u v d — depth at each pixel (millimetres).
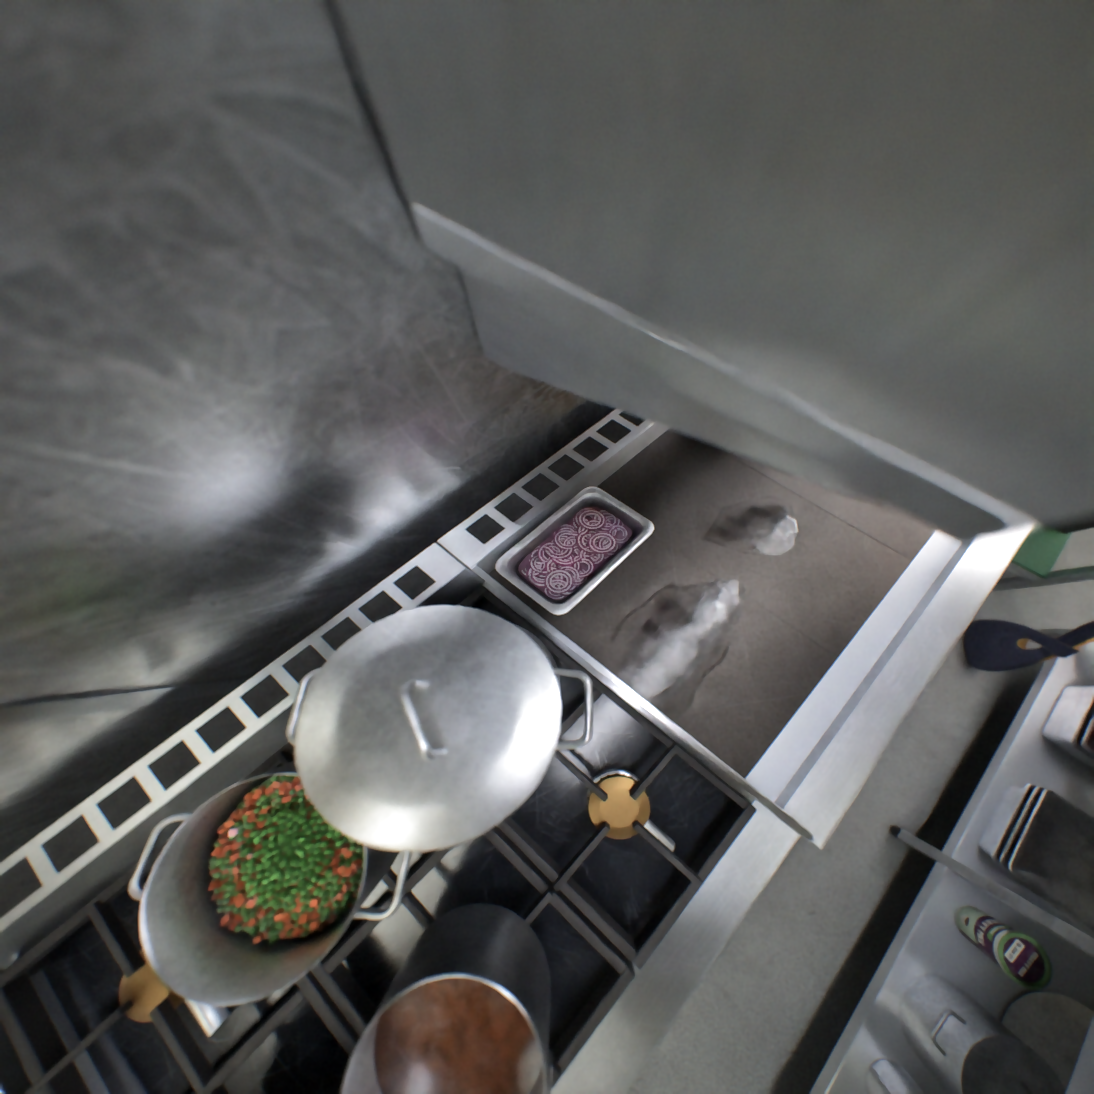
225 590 383
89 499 241
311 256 227
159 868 379
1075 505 134
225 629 428
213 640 428
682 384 209
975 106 84
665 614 601
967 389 127
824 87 95
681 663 571
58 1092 400
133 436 232
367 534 481
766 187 118
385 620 396
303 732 352
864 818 1239
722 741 530
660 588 618
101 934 442
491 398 449
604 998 431
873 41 86
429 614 398
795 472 238
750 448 247
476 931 410
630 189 144
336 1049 442
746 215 127
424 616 397
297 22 162
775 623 597
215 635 424
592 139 139
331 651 492
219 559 348
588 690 404
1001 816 1059
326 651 492
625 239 162
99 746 427
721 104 110
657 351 201
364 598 521
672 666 569
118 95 147
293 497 354
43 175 148
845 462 181
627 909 495
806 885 1168
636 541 581
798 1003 1064
